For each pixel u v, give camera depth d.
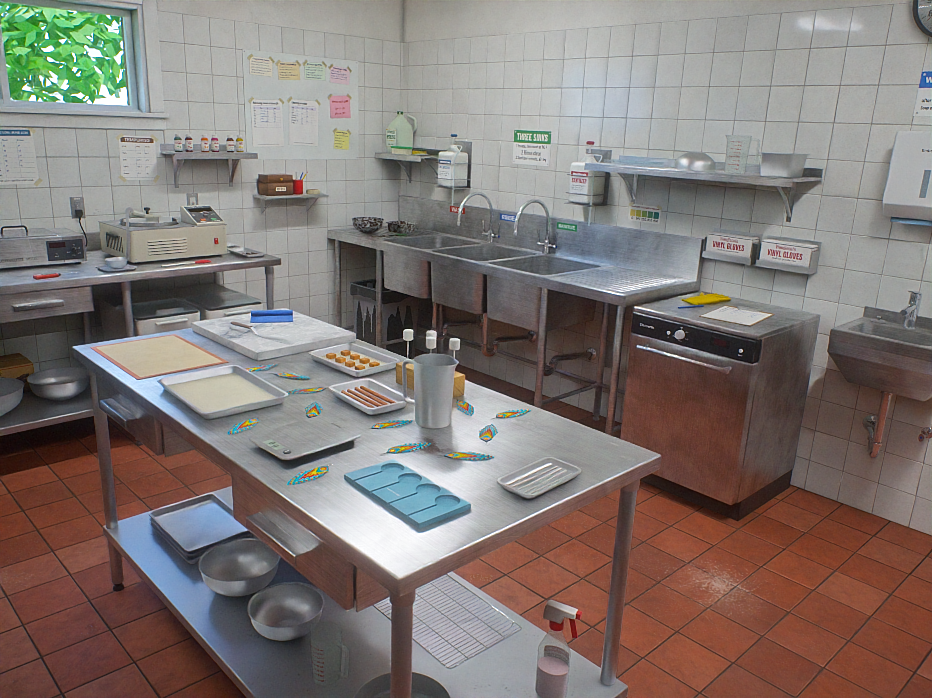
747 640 2.552
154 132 4.240
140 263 3.827
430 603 2.271
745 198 3.633
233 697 2.213
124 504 3.280
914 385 2.973
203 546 2.414
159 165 4.301
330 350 2.449
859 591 2.855
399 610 1.343
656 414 3.453
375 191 5.370
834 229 3.359
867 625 2.655
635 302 3.506
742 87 3.553
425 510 1.468
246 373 2.187
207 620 2.154
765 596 2.801
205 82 4.370
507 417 1.986
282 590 2.197
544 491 1.563
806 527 3.309
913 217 3.040
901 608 2.761
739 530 3.262
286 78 4.702
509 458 1.742
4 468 3.559
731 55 3.566
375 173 5.334
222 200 4.606
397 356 2.470
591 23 4.101
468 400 2.099
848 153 3.264
